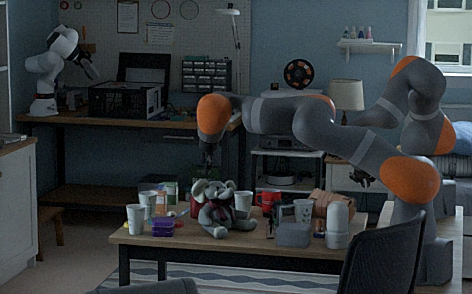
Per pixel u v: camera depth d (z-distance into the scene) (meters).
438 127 3.940
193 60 6.231
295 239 3.364
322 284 5.176
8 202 5.012
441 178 4.080
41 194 6.541
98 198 6.242
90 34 6.488
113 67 6.497
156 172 6.599
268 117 3.249
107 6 6.425
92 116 5.928
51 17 6.550
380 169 3.151
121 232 3.537
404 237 2.617
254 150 5.920
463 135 5.457
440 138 3.976
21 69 6.110
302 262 3.372
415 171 3.102
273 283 5.183
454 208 4.109
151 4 6.357
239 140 6.322
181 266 5.462
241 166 6.353
